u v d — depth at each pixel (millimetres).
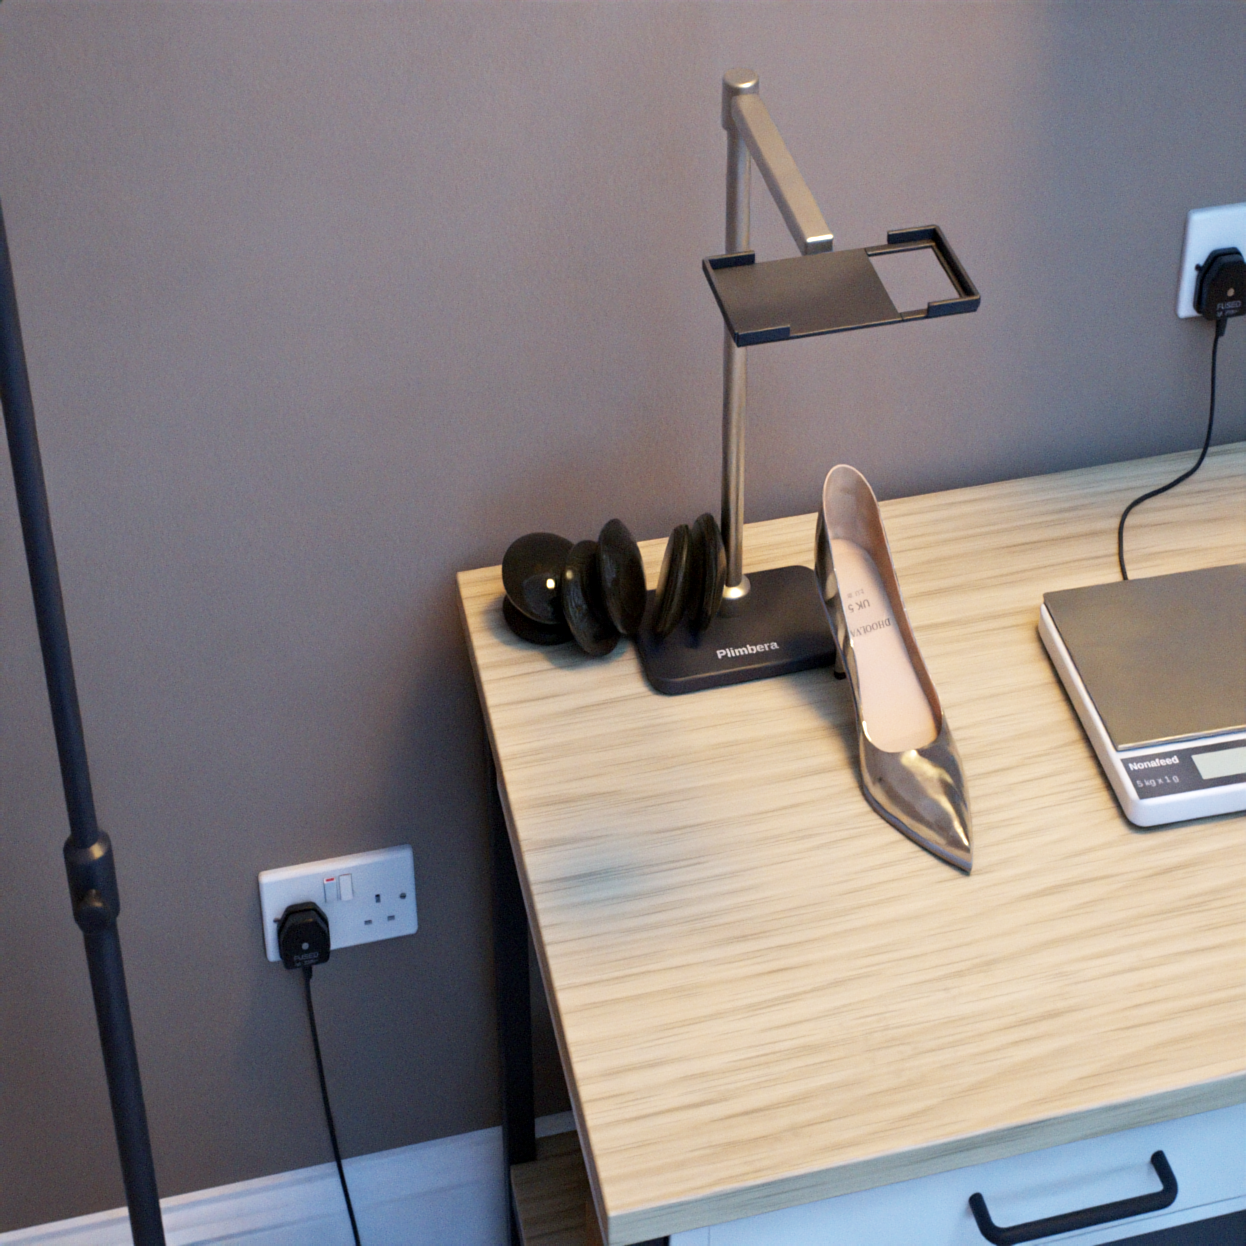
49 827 1981
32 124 1678
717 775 1747
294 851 2061
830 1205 1533
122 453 1826
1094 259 1969
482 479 1921
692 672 1813
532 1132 2200
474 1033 2222
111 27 1658
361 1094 2224
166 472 1844
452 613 1979
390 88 1734
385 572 1942
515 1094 2170
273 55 1699
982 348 1984
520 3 1727
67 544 1853
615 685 1825
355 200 1771
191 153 1719
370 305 1817
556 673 1836
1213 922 1633
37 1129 2142
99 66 1670
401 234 1794
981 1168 1554
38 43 1651
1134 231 1965
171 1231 2232
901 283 1932
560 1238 2151
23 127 1678
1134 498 2012
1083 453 2067
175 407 1818
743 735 1781
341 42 1707
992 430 2029
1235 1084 1536
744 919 1635
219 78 1697
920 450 2020
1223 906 1645
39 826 1978
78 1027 2096
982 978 1593
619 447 1940
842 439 1993
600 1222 1634
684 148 1820
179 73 1687
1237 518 1991
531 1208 2177
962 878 1665
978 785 1739
